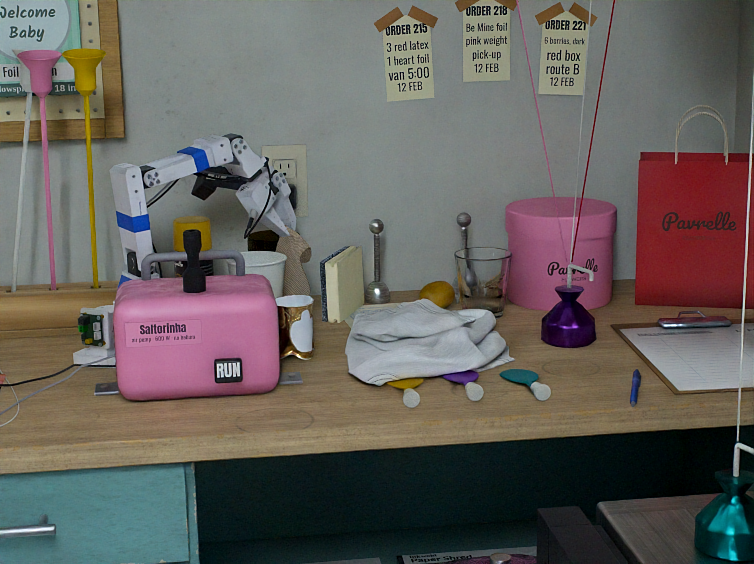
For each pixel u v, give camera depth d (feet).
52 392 5.867
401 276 7.481
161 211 7.223
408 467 7.641
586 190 7.512
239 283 5.850
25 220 7.137
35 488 5.357
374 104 7.246
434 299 6.926
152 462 5.328
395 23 7.155
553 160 7.448
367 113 7.252
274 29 7.088
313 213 7.335
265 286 5.829
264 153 7.207
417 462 7.642
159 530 5.465
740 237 6.882
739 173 6.808
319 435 5.396
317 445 5.404
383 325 6.272
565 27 7.281
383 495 7.659
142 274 5.924
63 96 6.940
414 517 7.715
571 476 7.788
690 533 4.719
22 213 7.127
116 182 6.211
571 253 6.342
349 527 7.675
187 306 5.625
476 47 7.241
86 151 7.099
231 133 6.490
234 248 7.320
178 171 6.243
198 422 5.477
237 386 5.720
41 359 6.326
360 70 7.196
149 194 7.194
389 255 7.445
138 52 7.021
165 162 6.341
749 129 7.351
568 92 7.363
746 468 6.951
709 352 6.212
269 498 7.572
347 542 7.549
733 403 5.610
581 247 6.893
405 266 7.471
